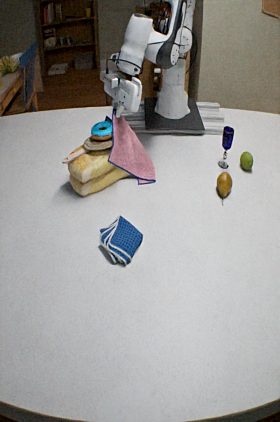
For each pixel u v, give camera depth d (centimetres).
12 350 67.1
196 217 98.0
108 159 101.4
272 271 82.1
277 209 99.8
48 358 66.6
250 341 68.1
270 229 93.5
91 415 57.6
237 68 196.0
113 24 372.9
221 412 56.7
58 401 59.4
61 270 84.6
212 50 189.4
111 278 82.8
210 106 147.6
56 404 58.8
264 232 92.7
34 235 93.7
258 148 126.3
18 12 347.5
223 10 170.8
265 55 187.3
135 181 110.8
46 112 152.1
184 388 61.7
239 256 86.6
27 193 107.7
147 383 63.0
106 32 379.6
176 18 88.7
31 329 71.7
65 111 151.3
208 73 199.9
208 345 68.6
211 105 147.2
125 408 59.0
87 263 86.3
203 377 63.1
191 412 57.6
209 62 194.9
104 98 347.3
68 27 369.0
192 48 219.5
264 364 63.3
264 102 210.4
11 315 74.0
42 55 368.2
